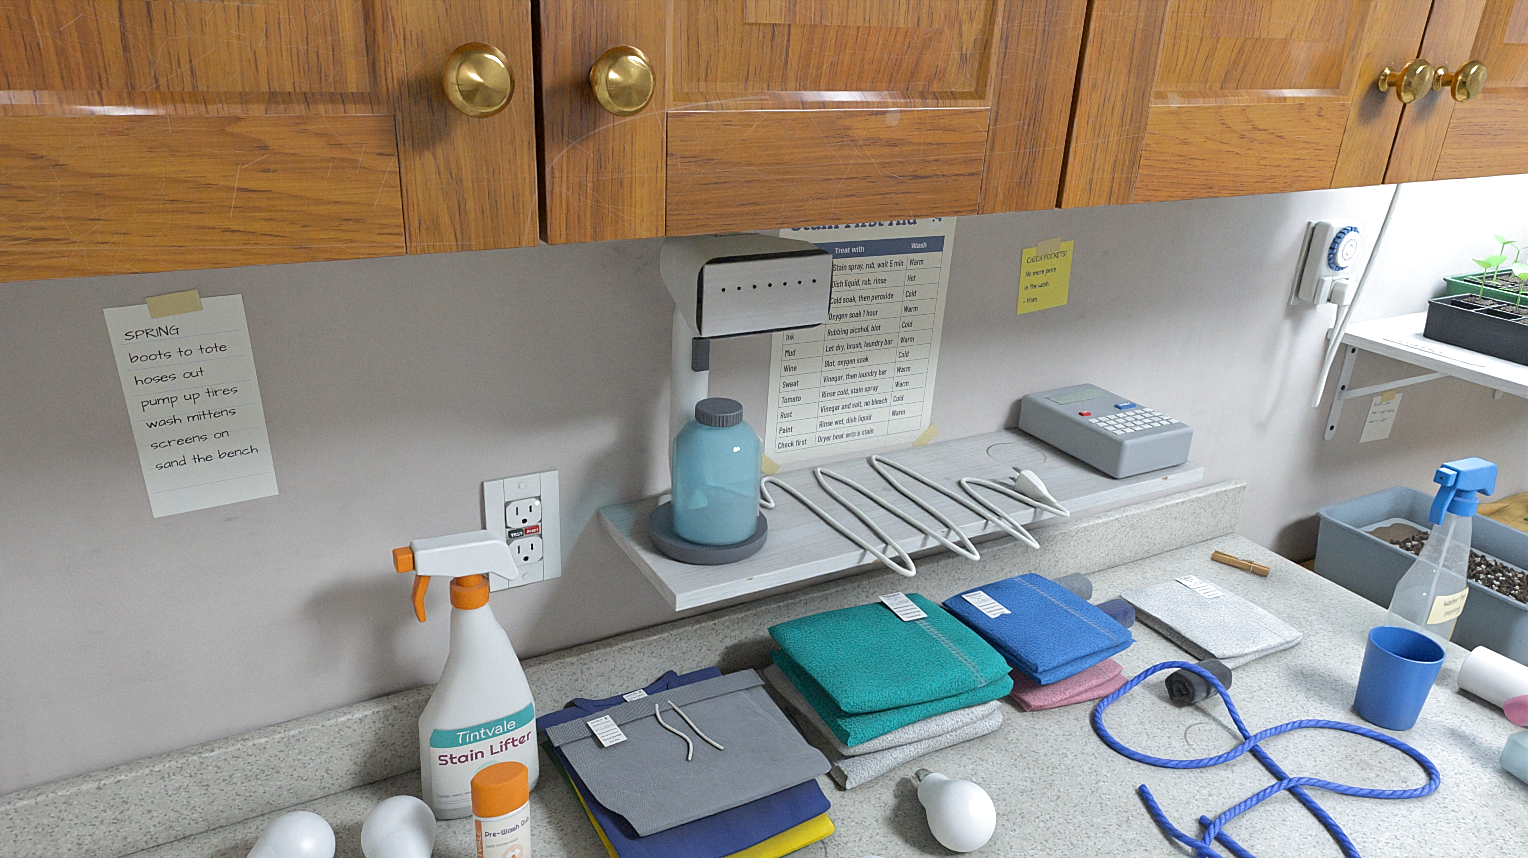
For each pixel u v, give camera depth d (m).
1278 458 1.569
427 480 0.930
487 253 0.884
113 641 0.850
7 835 0.841
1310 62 0.823
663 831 0.888
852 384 1.124
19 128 0.444
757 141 0.611
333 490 0.893
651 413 1.017
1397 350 1.429
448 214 0.541
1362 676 1.141
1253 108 0.803
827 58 0.620
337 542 0.911
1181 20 0.744
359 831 0.930
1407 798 1.030
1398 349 1.428
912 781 1.001
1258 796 1.010
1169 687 1.155
